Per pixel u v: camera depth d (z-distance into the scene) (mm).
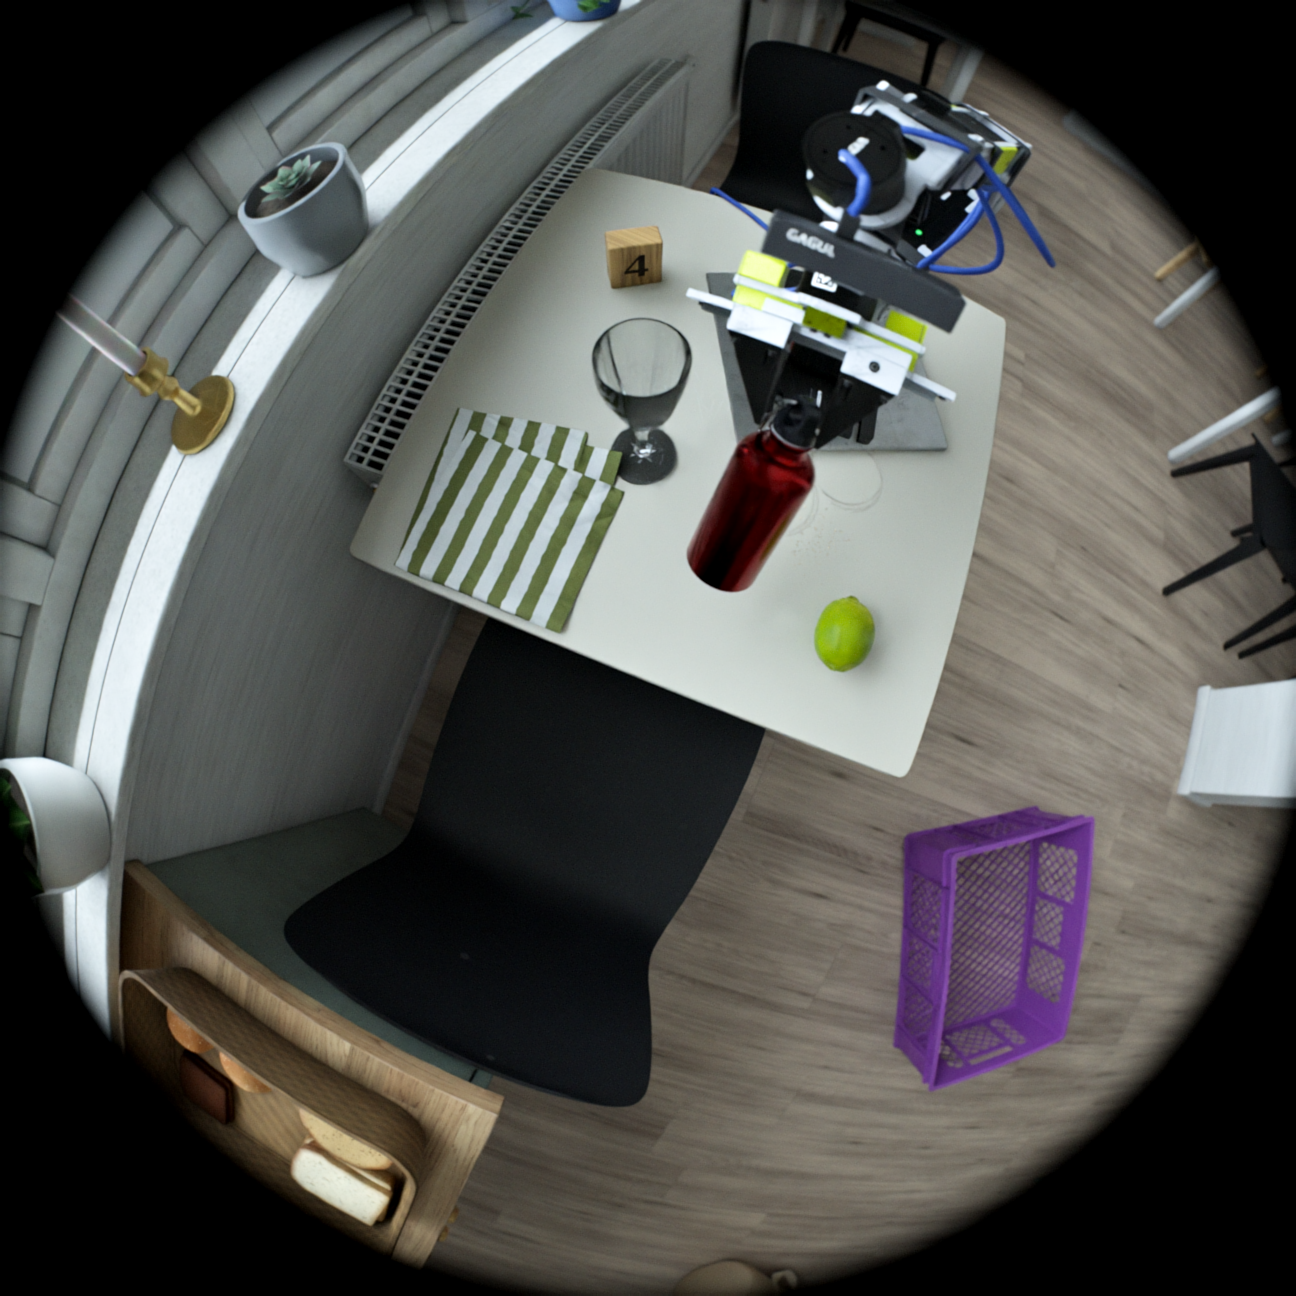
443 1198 397
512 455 599
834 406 395
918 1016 1099
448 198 610
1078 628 1348
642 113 756
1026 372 1451
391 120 485
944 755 1305
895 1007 1219
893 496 602
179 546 410
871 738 569
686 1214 1115
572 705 878
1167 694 1325
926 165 267
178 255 372
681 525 595
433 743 1301
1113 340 1490
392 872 702
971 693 1324
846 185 258
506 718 875
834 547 594
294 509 641
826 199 275
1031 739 1310
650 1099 1184
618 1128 1169
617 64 733
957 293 286
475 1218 1096
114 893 375
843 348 377
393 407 665
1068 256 1542
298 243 382
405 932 612
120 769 383
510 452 600
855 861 1273
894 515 599
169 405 430
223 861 632
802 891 1264
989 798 1291
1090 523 1389
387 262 580
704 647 580
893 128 232
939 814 1286
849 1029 1212
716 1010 1223
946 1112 1161
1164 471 1424
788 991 1229
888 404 604
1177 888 1240
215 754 621
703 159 1484
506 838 857
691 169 1470
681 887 842
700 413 612
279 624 696
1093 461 1417
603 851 859
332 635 848
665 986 1231
